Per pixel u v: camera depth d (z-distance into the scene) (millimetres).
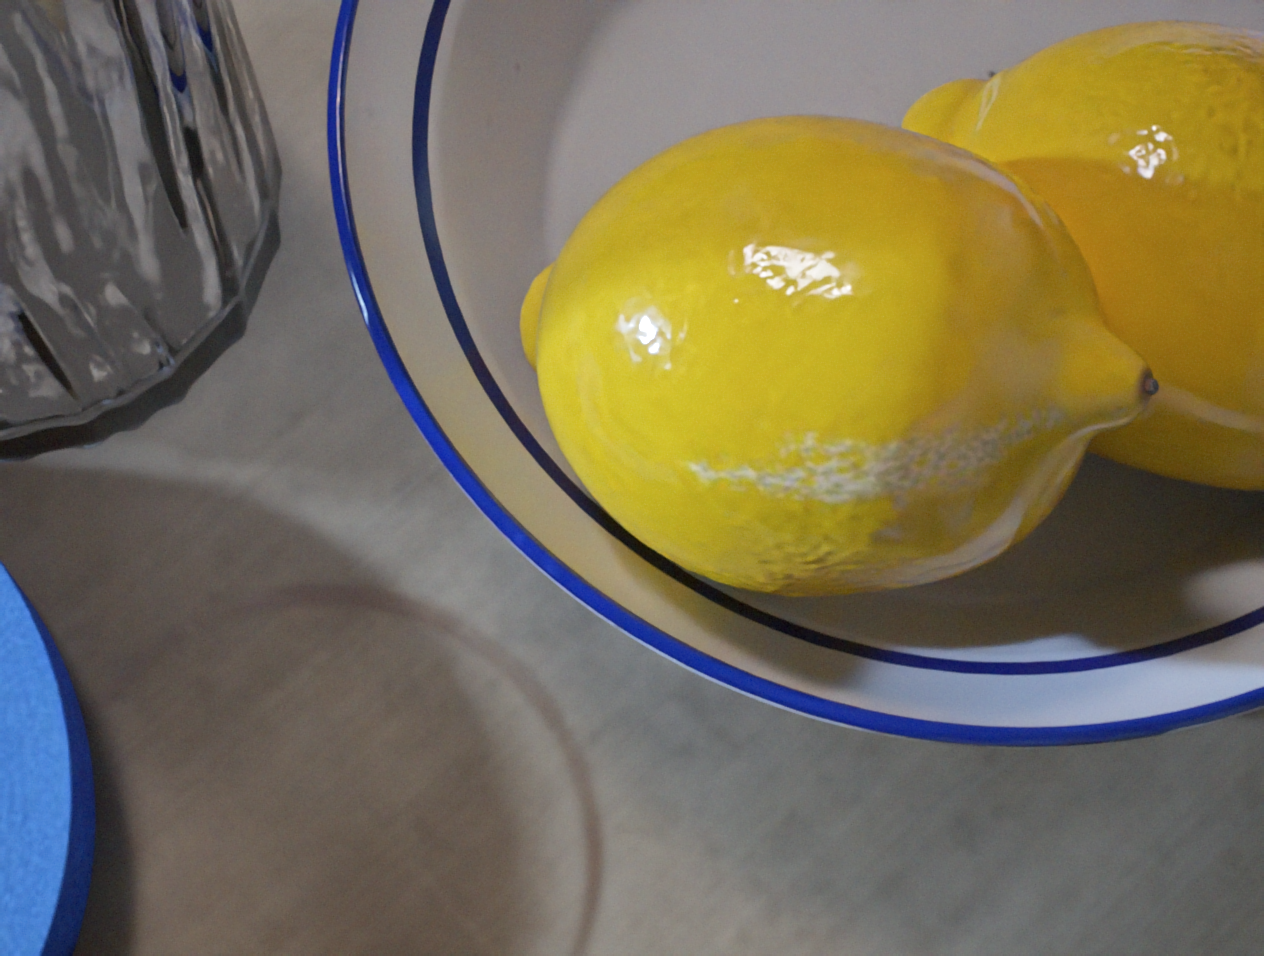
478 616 396
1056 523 389
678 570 356
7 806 368
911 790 388
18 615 377
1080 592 382
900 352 310
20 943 362
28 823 368
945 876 384
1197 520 388
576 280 333
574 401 332
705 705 392
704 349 316
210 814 387
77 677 393
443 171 376
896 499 316
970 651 355
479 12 387
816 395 312
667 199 326
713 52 413
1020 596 383
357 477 403
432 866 385
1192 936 382
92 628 396
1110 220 344
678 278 319
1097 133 347
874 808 388
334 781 389
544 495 356
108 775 389
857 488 315
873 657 351
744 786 389
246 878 384
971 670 351
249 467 404
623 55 411
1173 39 355
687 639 345
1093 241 345
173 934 382
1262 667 346
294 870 385
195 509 402
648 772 389
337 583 398
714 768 389
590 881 383
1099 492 391
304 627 396
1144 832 387
